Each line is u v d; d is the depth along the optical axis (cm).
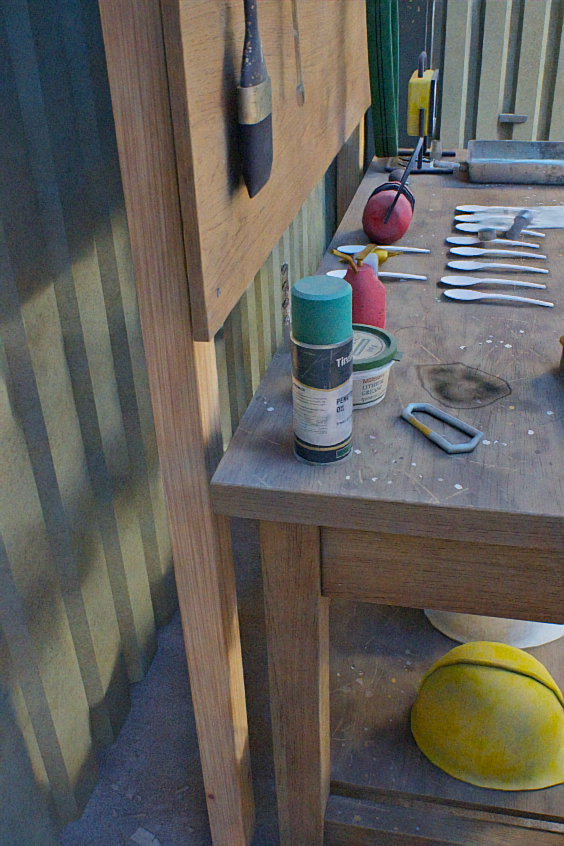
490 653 128.3
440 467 88.1
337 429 86.9
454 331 117.8
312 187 133.0
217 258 84.5
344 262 143.5
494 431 94.0
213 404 97.1
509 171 183.2
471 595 94.2
